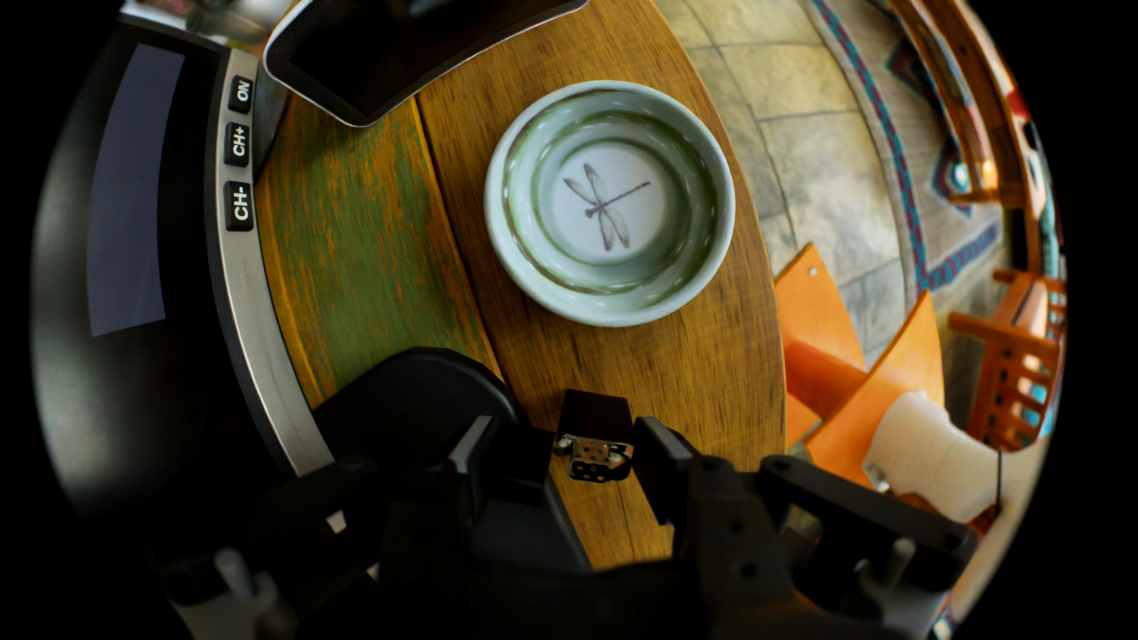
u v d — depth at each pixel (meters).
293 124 0.141
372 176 0.137
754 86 0.516
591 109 0.103
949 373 0.471
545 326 0.135
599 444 0.095
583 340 0.134
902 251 0.487
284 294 0.161
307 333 0.162
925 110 0.340
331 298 0.153
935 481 0.120
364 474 0.052
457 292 0.140
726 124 0.552
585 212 0.117
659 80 0.109
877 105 0.419
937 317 0.474
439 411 0.133
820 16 0.391
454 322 0.142
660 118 0.098
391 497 0.053
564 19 0.109
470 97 0.123
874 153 0.465
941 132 0.330
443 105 0.125
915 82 0.322
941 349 0.478
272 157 0.148
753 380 0.124
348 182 0.140
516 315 0.137
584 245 0.119
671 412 0.133
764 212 0.573
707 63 0.528
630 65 0.110
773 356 0.121
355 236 0.144
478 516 0.069
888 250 0.505
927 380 0.231
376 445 0.145
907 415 0.217
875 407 0.261
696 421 0.132
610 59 0.110
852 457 0.277
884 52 0.342
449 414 0.133
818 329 0.576
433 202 0.134
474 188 0.130
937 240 0.433
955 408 0.464
